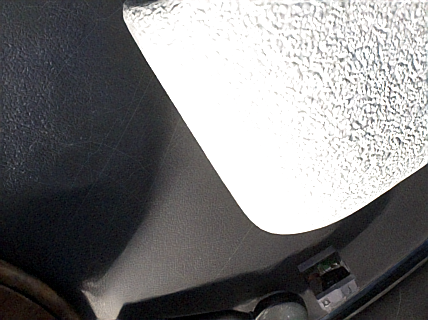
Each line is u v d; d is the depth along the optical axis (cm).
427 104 27.8
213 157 28.7
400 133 27.8
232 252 35.5
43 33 26.7
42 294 31.8
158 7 24.0
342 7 23.9
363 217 36.9
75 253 32.8
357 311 42.2
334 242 37.3
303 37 23.8
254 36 23.6
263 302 36.1
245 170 28.2
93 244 32.7
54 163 29.9
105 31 27.4
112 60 28.1
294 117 25.7
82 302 34.6
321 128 26.0
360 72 25.4
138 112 29.6
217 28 23.7
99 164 30.5
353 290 34.8
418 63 26.6
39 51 27.1
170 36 24.3
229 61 24.5
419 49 26.3
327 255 36.8
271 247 36.1
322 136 26.3
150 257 34.2
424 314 40.0
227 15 23.3
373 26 24.8
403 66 26.3
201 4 23.2
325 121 25.9
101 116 29.3
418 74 26.8
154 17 24.2
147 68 28.7
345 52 24.8
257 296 37.9
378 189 29.1
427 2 25.2
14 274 30.9
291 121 25.9
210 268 35.7
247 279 36.9
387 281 43.0
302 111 25.5
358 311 42.2
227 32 23.7
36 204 30.7
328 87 25.1
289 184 28.1
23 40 26.7
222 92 25.5
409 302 40.6
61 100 28.4
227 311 36.2
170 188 32.2
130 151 30.5
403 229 38.5
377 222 37.4
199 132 27.7
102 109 29.1
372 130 26.8
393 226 38.1
